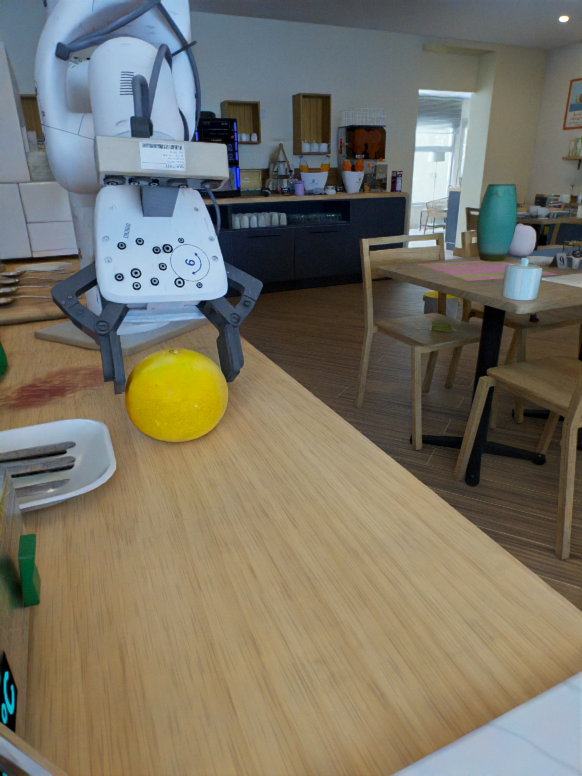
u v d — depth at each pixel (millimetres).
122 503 325
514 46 6006
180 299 392
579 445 2097
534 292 1447
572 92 6019
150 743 186
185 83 583
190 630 233
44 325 734
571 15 4861
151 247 387
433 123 10100
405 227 6261
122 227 385
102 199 389
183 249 396
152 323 655
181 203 407
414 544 284
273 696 202
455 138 10528
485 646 221
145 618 239
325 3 4430
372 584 257
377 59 5399
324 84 5267
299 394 482
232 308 408
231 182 4801
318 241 5078
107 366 367
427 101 9886
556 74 6175
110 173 331
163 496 332
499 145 6415
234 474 355
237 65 4870
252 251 4836
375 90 5510
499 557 273
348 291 5103
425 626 232
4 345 647
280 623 235
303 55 5082
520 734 165
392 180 5304
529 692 201
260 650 222
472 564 268
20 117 1365
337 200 5005
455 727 189
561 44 5974
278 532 296
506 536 1624
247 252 4820
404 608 242
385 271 1967
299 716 194
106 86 410
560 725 167
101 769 177
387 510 313
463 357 3212
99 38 427
